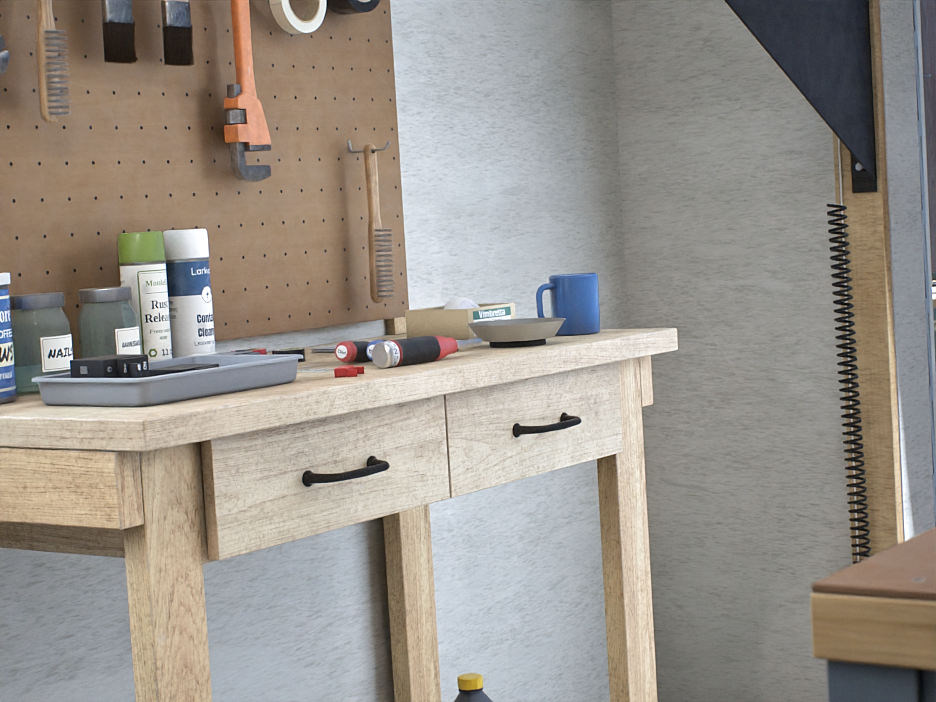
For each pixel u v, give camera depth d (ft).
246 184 9.636
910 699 3.072
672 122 12.617
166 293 8.670
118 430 6.710
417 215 10.978
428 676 10.696
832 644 3.127
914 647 3.042
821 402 12.166
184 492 7.030
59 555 8.684
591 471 12.545
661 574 12.991
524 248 11.905
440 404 8.269
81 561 8.796
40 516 7.005
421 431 8.153
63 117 8.617
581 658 12.420
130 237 8.566
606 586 9.726
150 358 8.603
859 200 11.780
